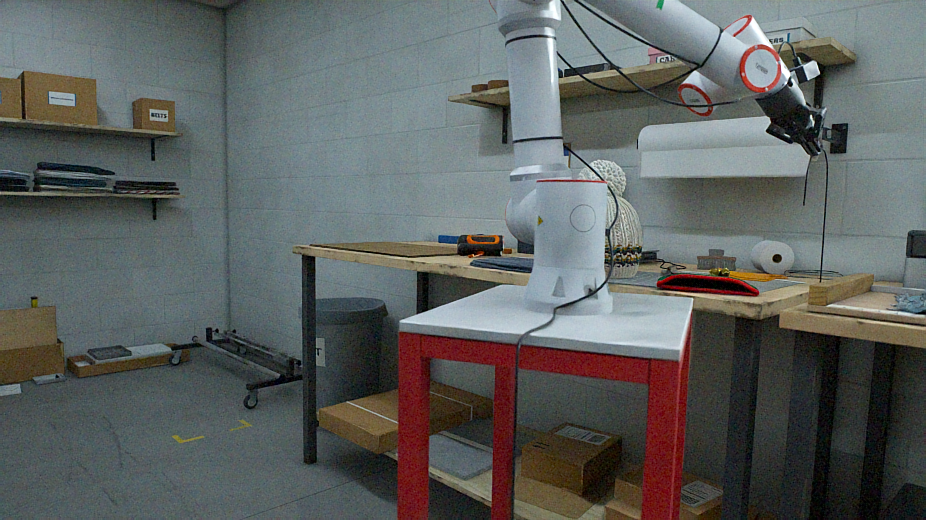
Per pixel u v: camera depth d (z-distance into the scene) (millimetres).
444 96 2786
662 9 979
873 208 1621
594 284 984
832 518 1732
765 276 1576
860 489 1677
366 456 2615
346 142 3364
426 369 907
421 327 879
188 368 3904
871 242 1629
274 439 2776
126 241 4058
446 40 2756
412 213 2994
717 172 1750
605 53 2179
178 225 4285
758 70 1017
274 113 3927
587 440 2048
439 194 2847
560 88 2114
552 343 809
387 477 2418
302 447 2694
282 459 2563
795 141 1248
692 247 1990
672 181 2027
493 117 2580
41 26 3620
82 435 2757
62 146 3754
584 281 976
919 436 1573
